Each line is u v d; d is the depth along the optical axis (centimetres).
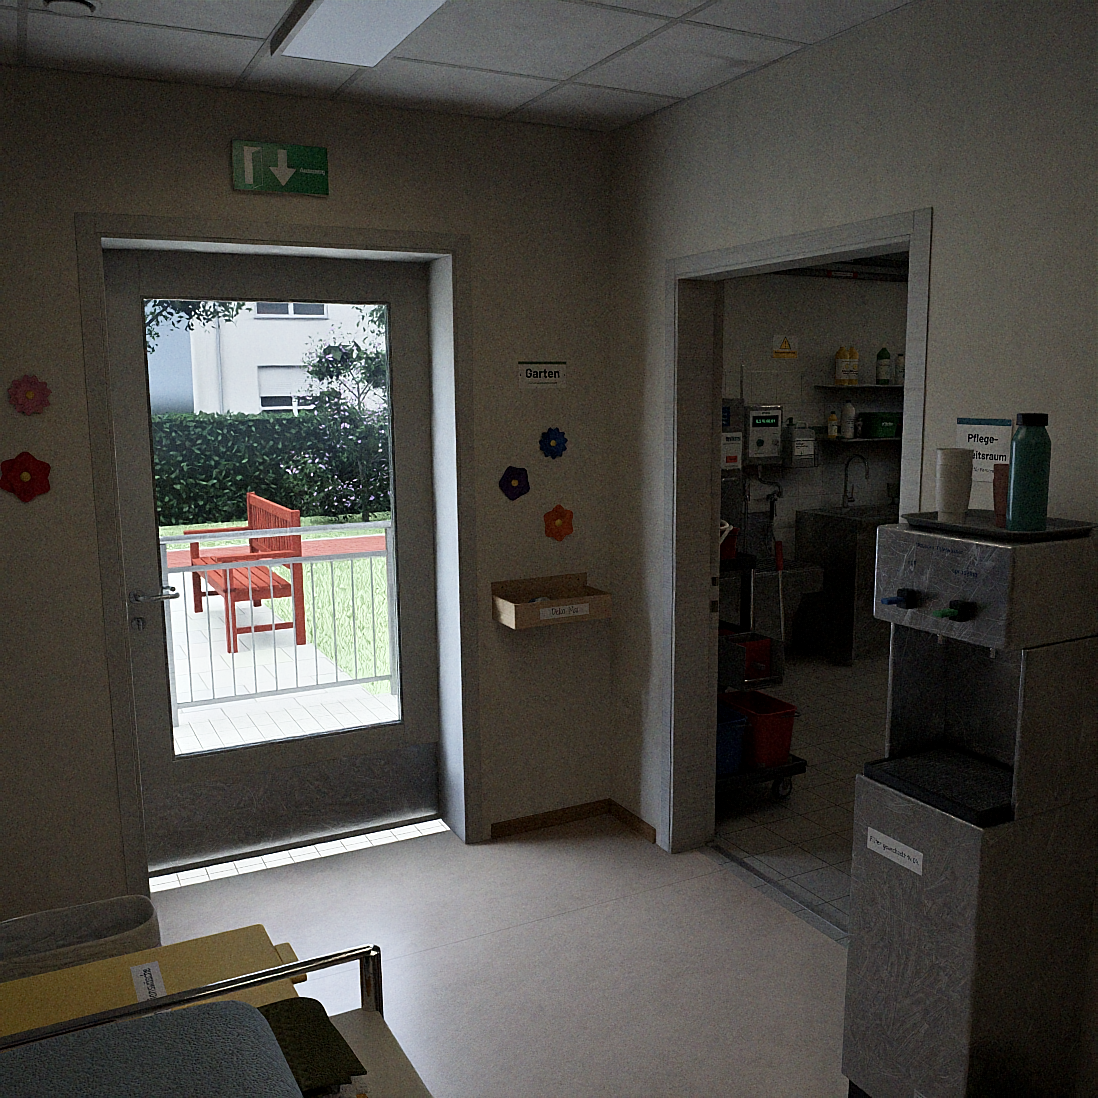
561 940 319.7
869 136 264.9
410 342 378.7
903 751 236.7
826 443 671.1
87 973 135.0
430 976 300.3
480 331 363.6
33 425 302.2
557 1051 265.2
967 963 206.9
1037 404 227.7
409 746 400.5
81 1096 61.3
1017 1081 218.1
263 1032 69.5
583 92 323.4
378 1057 92.7
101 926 209.3
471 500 370.5
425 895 349.2
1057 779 209.4
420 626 396.0
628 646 394.5
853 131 269.7
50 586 310.3
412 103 333.9
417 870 367.6
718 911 336.6
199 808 365.9
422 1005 285.9
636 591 386.1
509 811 396.0
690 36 271.7
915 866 217.7
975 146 236.2
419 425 384.7
